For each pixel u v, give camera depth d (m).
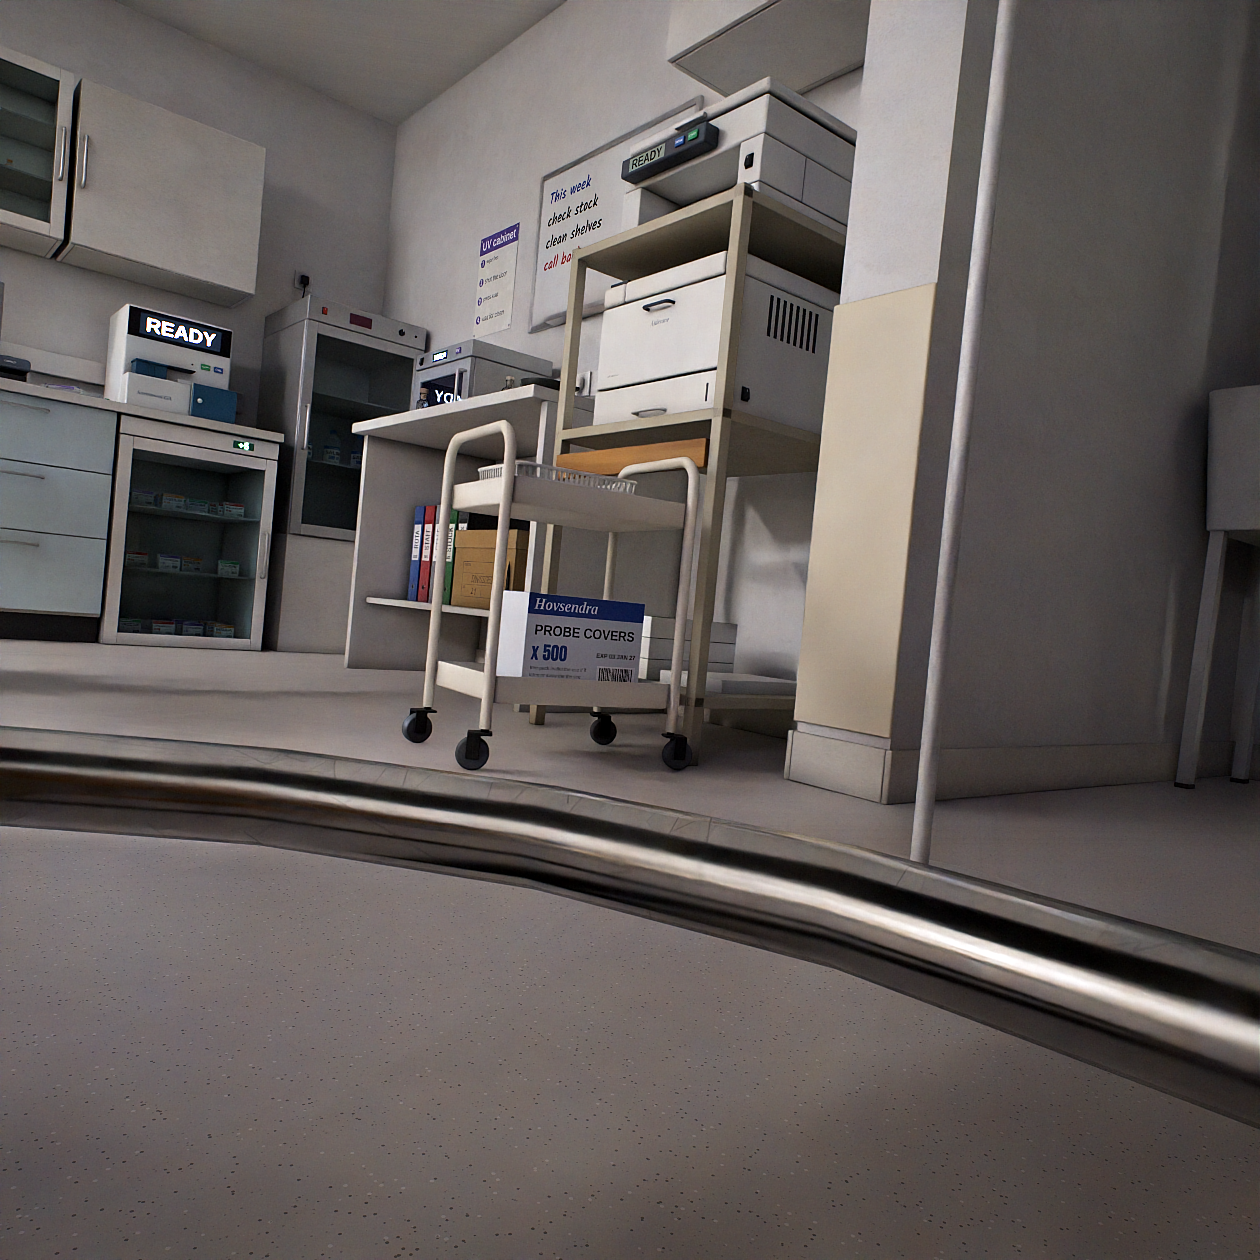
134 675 2.698
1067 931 0.117
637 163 2.332
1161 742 2.507
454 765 1.737
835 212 2.238
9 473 3.370
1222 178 2.482
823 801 1.726
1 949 0.755
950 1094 0.659
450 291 4.294
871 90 1.897
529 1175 0.520
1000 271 1.879
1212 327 2.516
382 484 3.601
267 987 0.726
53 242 3.721
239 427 3.850
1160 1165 0.597
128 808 0.171
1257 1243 0.529
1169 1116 0.662
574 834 0.156
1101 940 0.115
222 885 0.952
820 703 1.878
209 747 0.177
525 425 3.056
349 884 0.990
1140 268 2.243
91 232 3.742
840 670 1.846
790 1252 0.478
